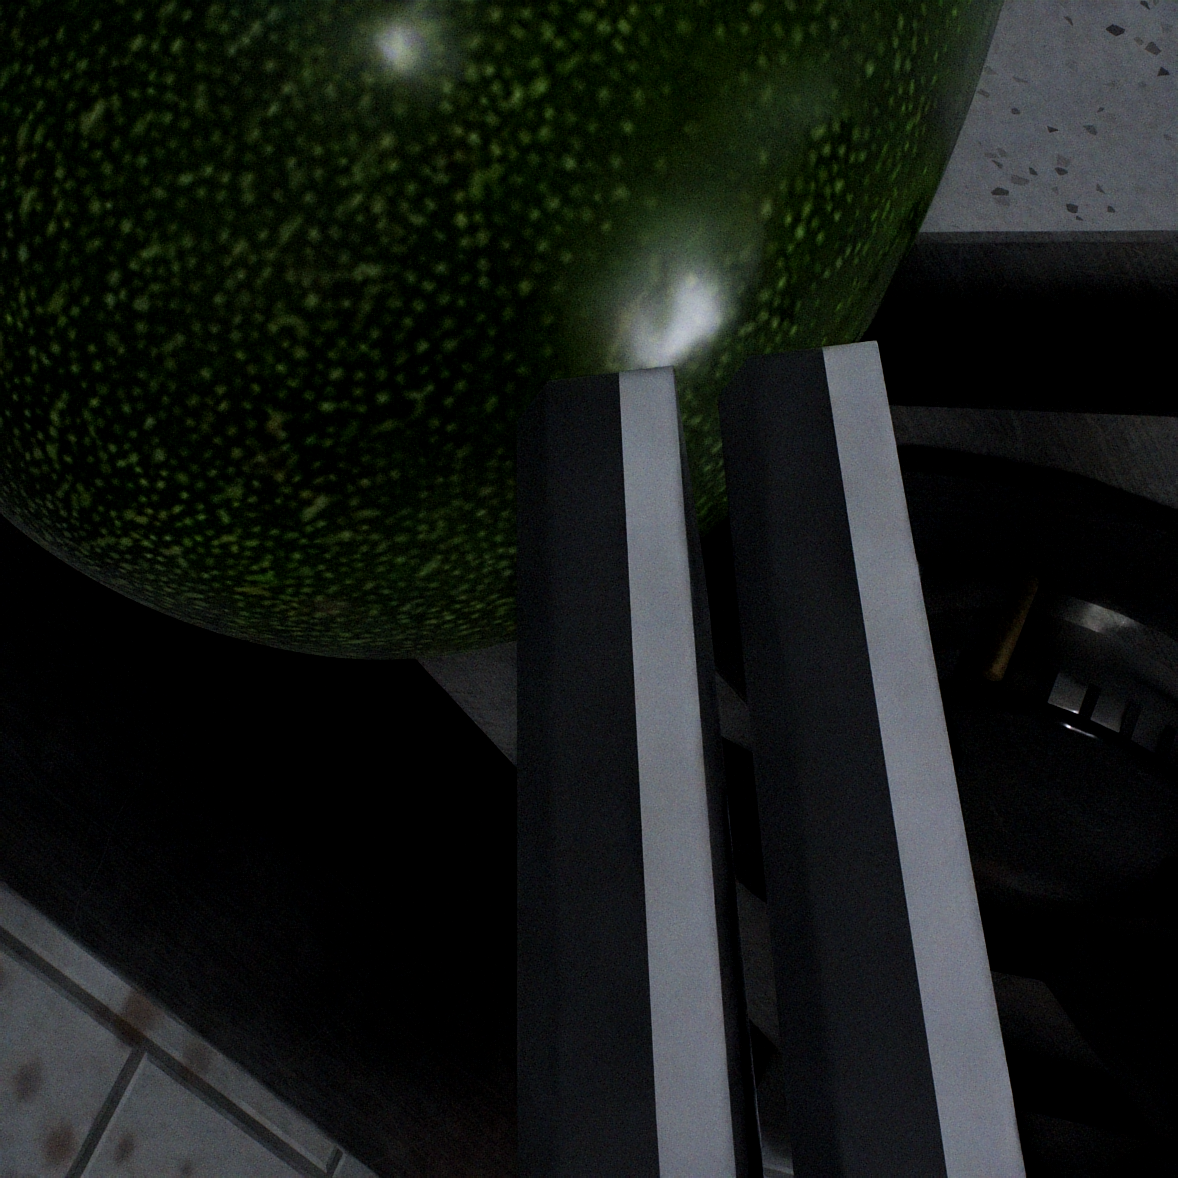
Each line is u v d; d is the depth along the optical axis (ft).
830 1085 0.328
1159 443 1.210
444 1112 2.725
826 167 0.515
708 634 0.470
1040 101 0.855
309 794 2.509
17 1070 2.248
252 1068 2.475
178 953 2.380
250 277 0.474
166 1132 2.405
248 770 2.436
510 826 2.778
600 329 0.491
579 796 0.371
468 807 2.715
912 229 0.567
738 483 0.426
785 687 0.383
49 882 2.243
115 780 2.297
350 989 2.584
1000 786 1.409
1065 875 1.478
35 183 0.484
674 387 0.441
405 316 0.478
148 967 2.350
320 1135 2.584
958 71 0.557
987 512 1.319
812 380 0.437
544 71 0.475
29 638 2.202
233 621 0.538
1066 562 1.332
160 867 2.352
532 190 0.477
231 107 0.471
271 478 0.493
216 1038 2.431
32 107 0.485
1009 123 0.872
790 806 0.366
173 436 0.490
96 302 0.482
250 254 0.473
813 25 0.505
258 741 2.444
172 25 0.474
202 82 0.472
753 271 0.508
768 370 0.441
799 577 0.400
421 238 0.474
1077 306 1.143
